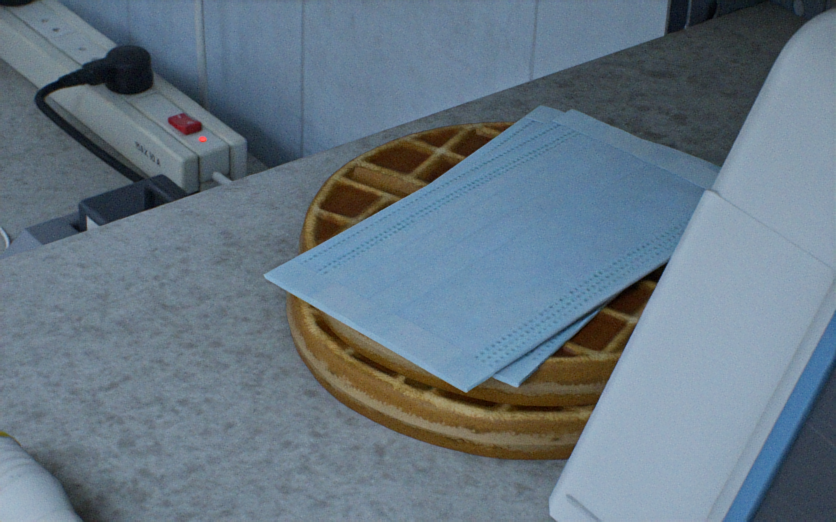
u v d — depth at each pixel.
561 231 0.787
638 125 0.955
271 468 0.736
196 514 0.714
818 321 0.563
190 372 0.783
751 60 1.014
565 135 0.852
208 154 1.478
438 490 0.729
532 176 0.821
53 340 0.797
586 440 0.623
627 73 0.998
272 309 0.820
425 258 0.772
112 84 1.539
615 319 0.756
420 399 0.744
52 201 1.483
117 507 0.715
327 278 0.760
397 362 0.748
